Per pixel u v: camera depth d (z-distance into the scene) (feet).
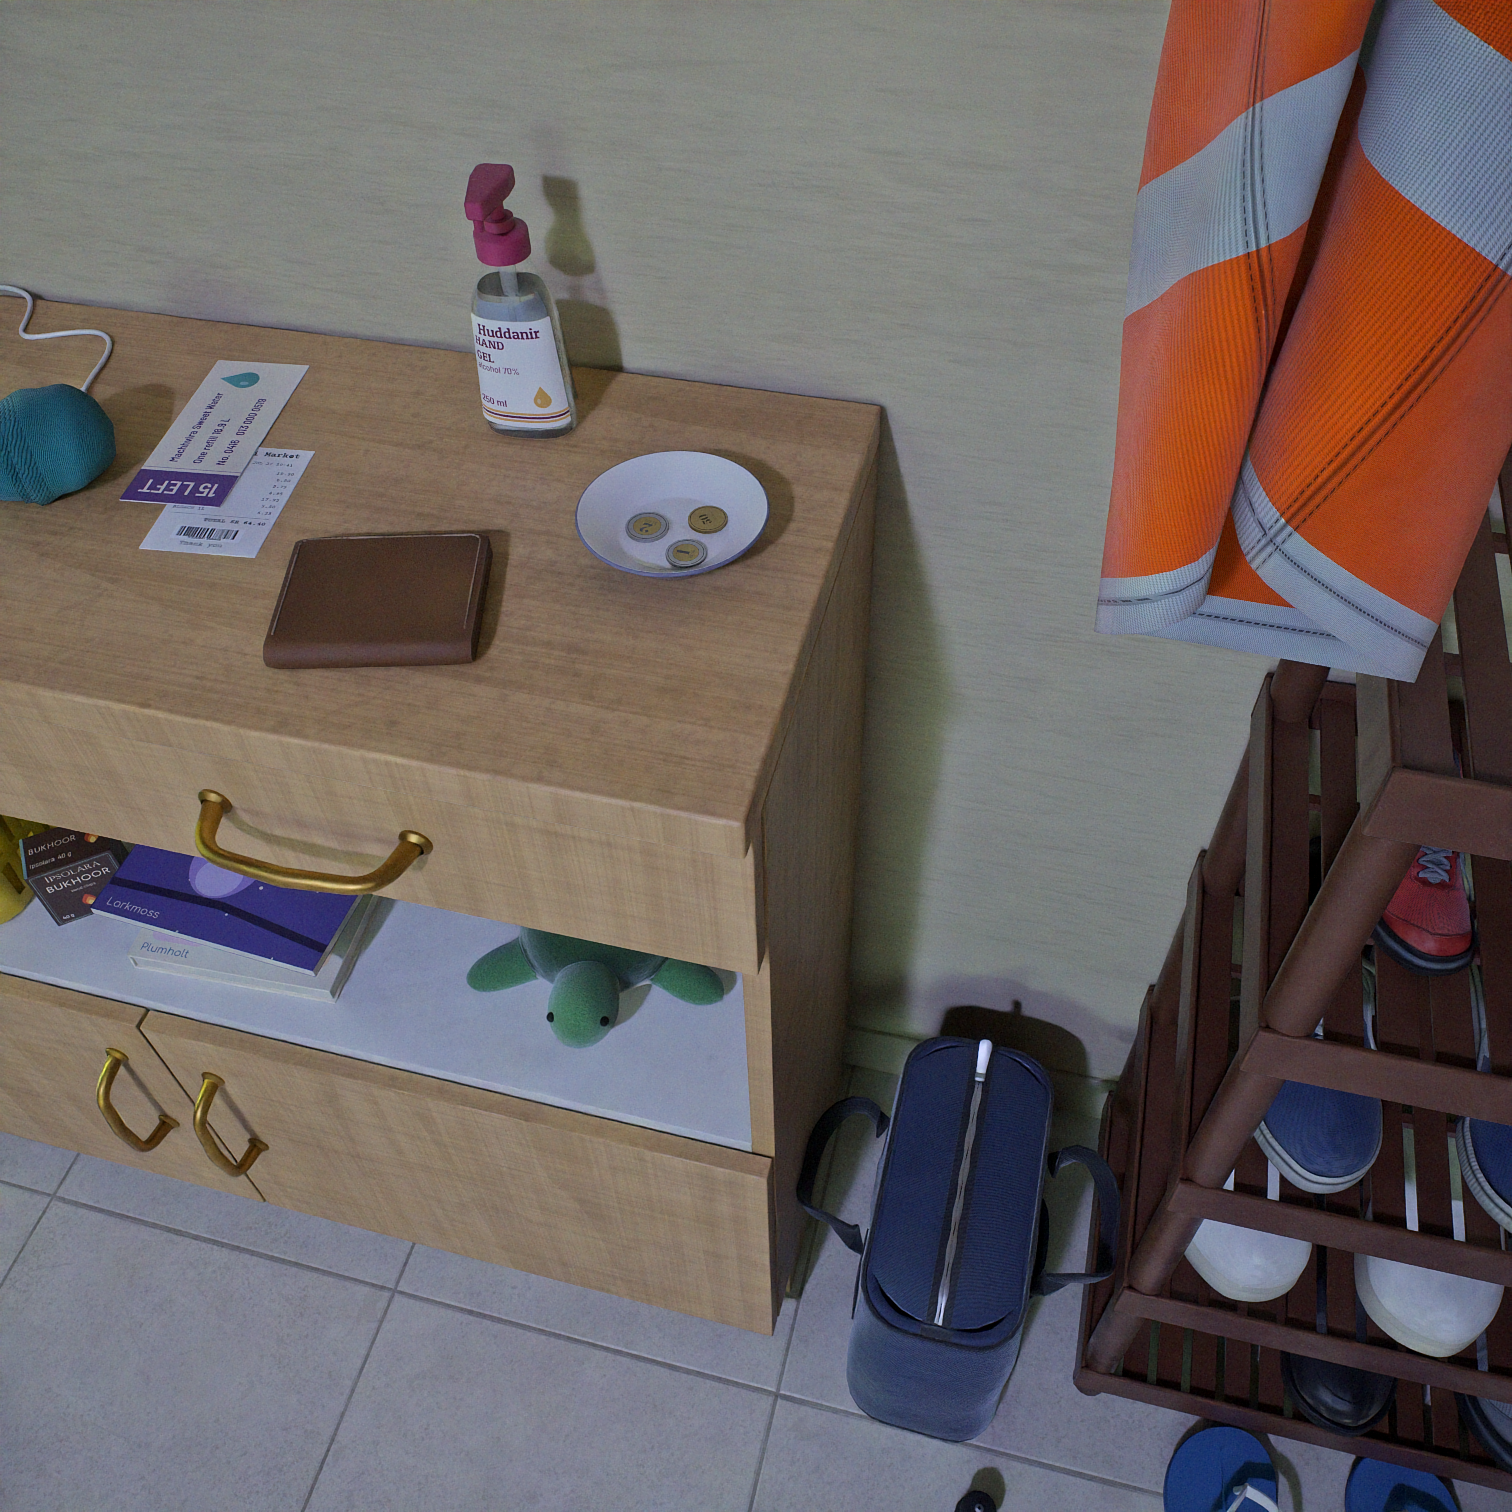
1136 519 1.935
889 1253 3.755
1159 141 1.867
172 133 2.826
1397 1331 3.447
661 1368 4.372
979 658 3.363
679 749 2.253
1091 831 3.741
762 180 2.576
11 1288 4.593
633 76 2.488
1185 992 3.453
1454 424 1.700
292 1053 3.589
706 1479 4.157
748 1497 4.122
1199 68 1.763
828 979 3.892
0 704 2.452
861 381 2.854
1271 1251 3.445
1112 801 3.628
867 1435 4.225
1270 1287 3.476
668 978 3.558
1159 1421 4.224
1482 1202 3.001
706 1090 3.450
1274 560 1.861
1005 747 3.578
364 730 2.301
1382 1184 3.082
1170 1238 3.295
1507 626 2.893
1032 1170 3.905
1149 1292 3.563
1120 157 2.374
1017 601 3.194
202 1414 4.317
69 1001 3.709
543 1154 3.577
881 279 2.667
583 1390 4.335
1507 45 1.485
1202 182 1.756
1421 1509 3.987
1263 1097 2.715
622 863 2.437
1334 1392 3.939
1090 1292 4.256
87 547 2.631
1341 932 2.270
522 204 2.745
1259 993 2.590
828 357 2.830
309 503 2.696
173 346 3.074
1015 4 2.232
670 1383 4.342
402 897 2.737
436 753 2.263
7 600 2.539
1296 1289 3.608
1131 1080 4.418
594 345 2.958
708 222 2.670
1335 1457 4.140
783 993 2.977
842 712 3.118
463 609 2.402
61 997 3.717
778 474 2.710
